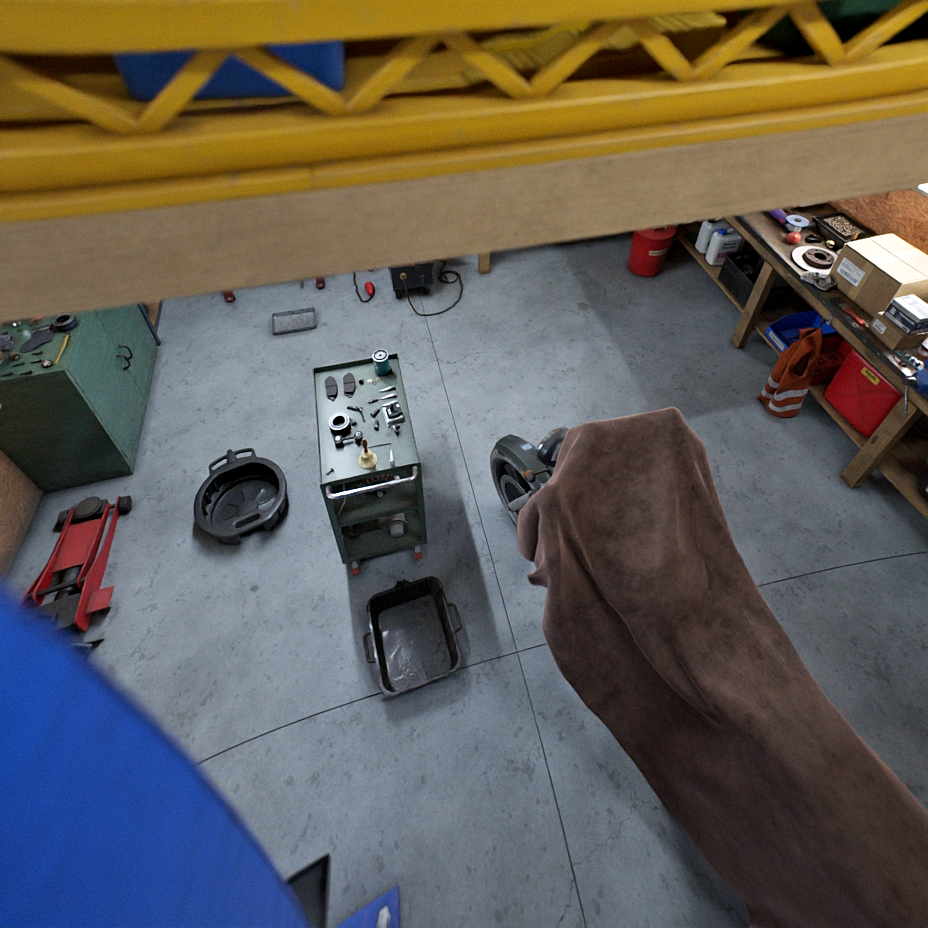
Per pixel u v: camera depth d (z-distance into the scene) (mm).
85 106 823
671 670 2089
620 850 2374
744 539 3206
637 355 4177
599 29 928
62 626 2787
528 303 4564
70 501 3336
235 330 4314
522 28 1303
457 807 2422
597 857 2360
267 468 3343
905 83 1117
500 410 3806
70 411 3029
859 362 3346
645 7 897
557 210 1066
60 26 738
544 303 4566
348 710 2625
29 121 1011
